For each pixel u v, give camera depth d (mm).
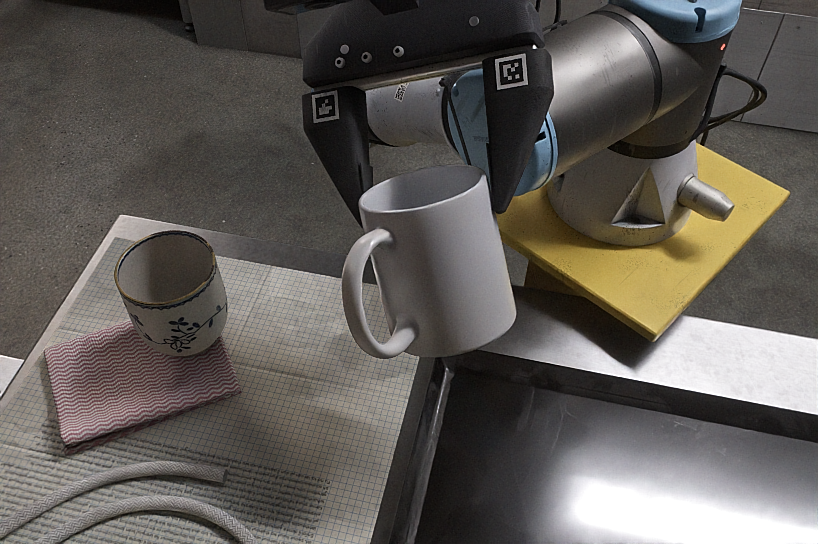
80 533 544
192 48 2278
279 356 639
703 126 622
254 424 599
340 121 494
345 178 497
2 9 2401
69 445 581
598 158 637
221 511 546
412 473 559
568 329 658
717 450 584
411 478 557
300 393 616
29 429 595
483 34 456
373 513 554
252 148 2002
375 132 691
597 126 518
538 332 656
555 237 675
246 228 1824
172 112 2091
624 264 656
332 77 495
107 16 2380
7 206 1864
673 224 663
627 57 523
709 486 566
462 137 547
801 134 2052
